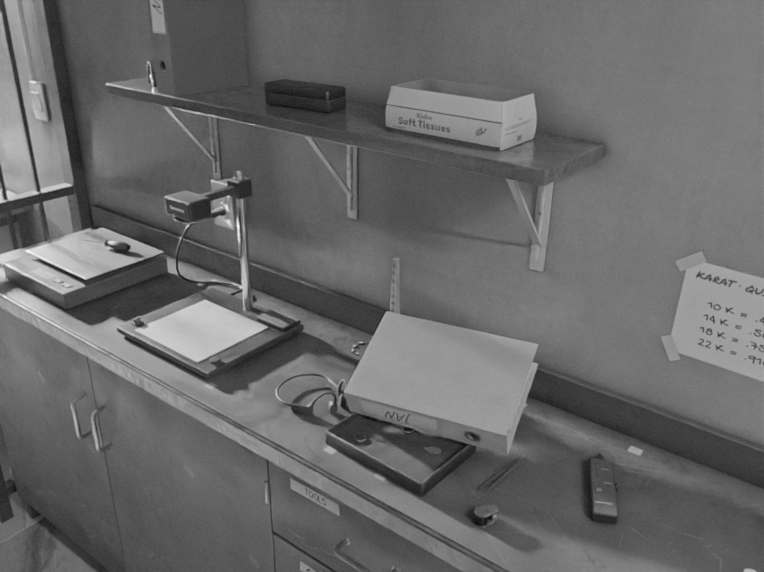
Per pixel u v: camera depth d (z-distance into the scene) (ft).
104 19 6.404
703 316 3.948
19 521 7.829
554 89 4.055
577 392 4.543
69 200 7.566
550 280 4.470
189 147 6.249
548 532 3.680
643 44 3.687
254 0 5.231
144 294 6.118
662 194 3.874
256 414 4.574
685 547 3.599
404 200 4.976
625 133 3.890
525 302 4.636
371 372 4.390
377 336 4.577
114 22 6.329
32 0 6.774
